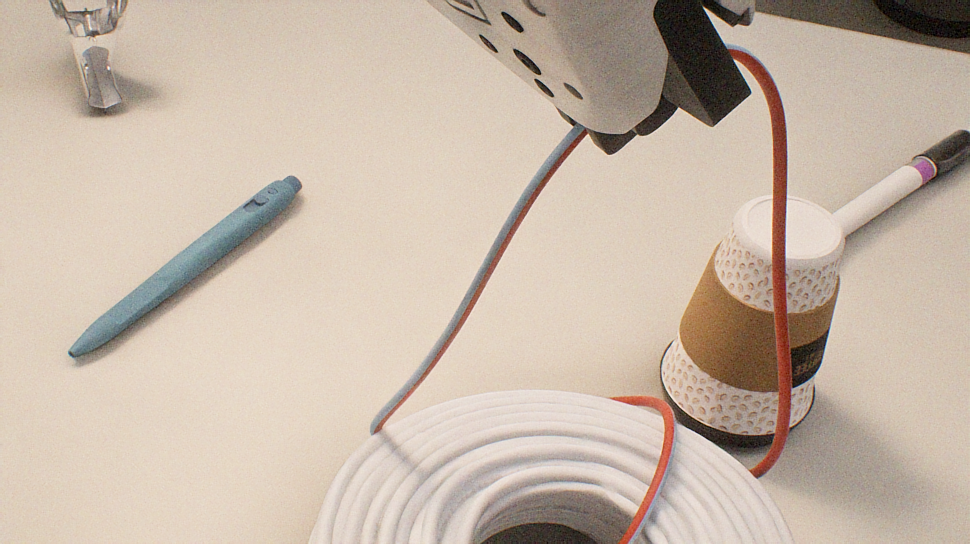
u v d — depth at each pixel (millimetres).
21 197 707
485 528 547
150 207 709
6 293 660
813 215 582
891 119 809
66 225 696
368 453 541
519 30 309
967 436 642
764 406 608
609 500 540
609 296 689
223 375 634
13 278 667
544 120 784
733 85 338
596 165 760
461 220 720
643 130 407
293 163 742
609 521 548
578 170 755
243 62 801
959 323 694
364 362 646
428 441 546
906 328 689
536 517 563
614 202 739
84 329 648
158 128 754
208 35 817
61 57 792
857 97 822
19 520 571
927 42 2158
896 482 620
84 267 676
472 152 760
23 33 805
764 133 791
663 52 314
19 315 651
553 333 668
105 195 713
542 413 560
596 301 686
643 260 709
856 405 650
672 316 682
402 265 693
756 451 626
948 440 639
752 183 759
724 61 333
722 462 551
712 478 545
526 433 553
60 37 805
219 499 586
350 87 792
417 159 752
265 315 662
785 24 871
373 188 733
